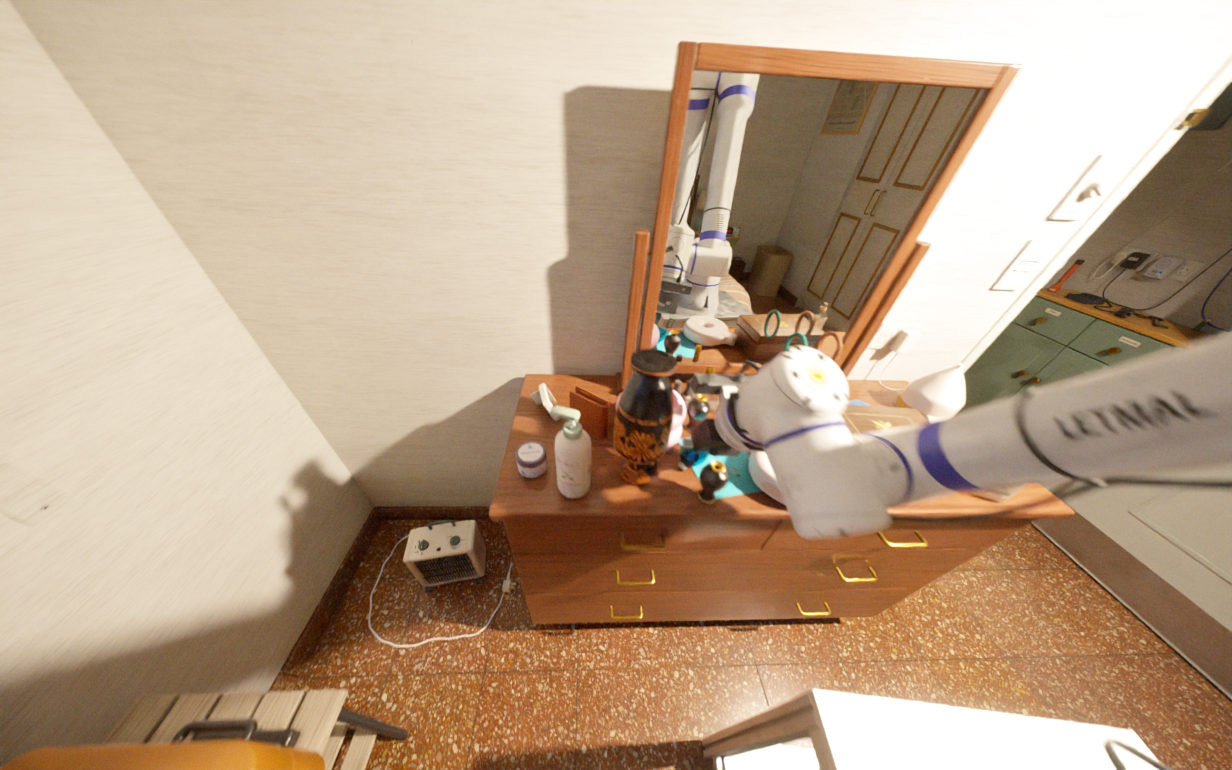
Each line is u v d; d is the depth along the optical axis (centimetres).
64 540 56.9
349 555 124.6
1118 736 47.1
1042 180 70.5
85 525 59.3
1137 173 69.8
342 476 122.1
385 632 113.6
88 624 59.8
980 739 46.2
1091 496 138.8
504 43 55.3
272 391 94.4
